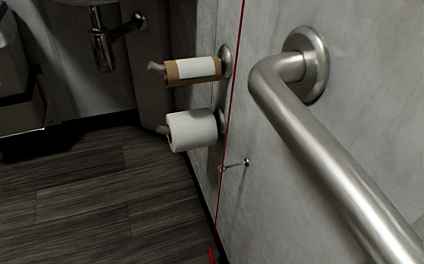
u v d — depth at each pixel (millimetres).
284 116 219
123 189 1060
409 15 175
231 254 758
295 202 374
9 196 1001
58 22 911
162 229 954
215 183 764
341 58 246
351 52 233
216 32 521
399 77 194
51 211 974
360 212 160
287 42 302
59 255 864
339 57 248
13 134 961
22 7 835
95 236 922
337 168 179
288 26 309
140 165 1147
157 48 965
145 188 1068
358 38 222
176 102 1084
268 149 416
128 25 866
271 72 254
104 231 937
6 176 1064
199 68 472
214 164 732
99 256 875
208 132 561
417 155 192
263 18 355
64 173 1097
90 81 1105
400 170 209
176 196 1049
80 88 1110
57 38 946
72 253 874
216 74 487
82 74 1073
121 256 880
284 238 429
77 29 952
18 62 821
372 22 205
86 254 876
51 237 905
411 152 197
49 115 1139
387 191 226
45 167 1111
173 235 940
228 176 636
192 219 986
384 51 201
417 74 180
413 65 181
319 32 265
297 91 303
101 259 869
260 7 356
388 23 192
